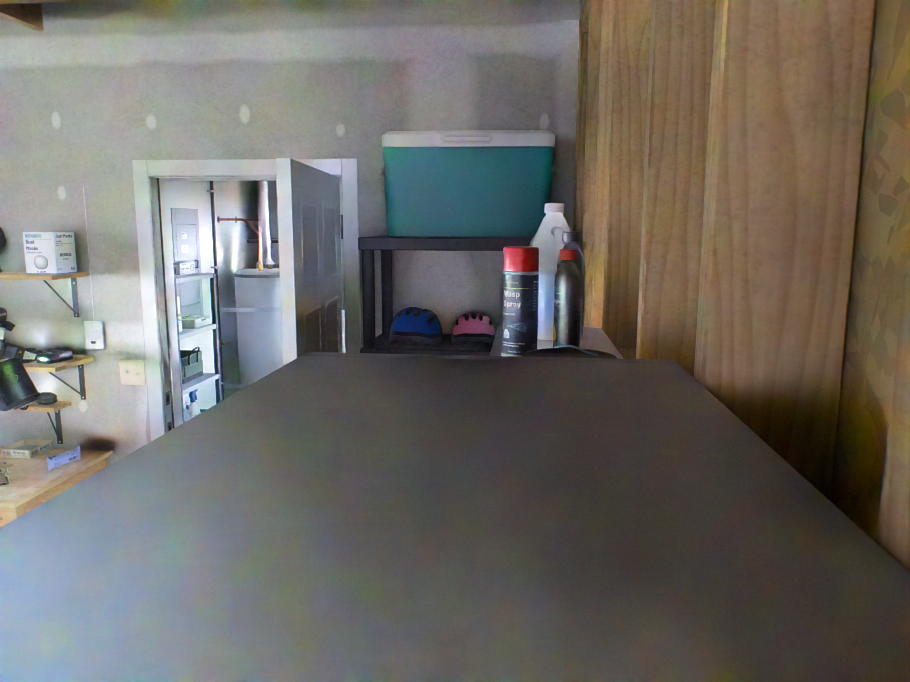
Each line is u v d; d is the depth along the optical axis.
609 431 0.553
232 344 6.073
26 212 3.026
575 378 0.745
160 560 0.338
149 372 3.067
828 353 0.714
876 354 0.650
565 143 2.755
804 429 0.729
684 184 1.089
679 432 0.551
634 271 1.626
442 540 0.360
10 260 3.068
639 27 1.543
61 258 2.893
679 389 0.696
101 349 3.070
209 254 5.599
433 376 0.753
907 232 0.601
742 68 0.680
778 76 0.678
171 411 3.158
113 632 0.278
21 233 3.043
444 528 0.374
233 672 0.253
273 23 2.796
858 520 0.679
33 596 0.305
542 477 0.451
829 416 0.724
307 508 0.400
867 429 0.664
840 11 0.664
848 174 0.686
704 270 0.729
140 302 3.038
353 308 2.930
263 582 0.317
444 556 0.343
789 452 0.734
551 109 2.741
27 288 3.080
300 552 0.346
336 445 0.515
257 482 0.441
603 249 1.910
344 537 0.363
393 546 0.353
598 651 0.266
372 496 0.418
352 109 2.818
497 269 2.860
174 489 0.429
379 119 2.813
